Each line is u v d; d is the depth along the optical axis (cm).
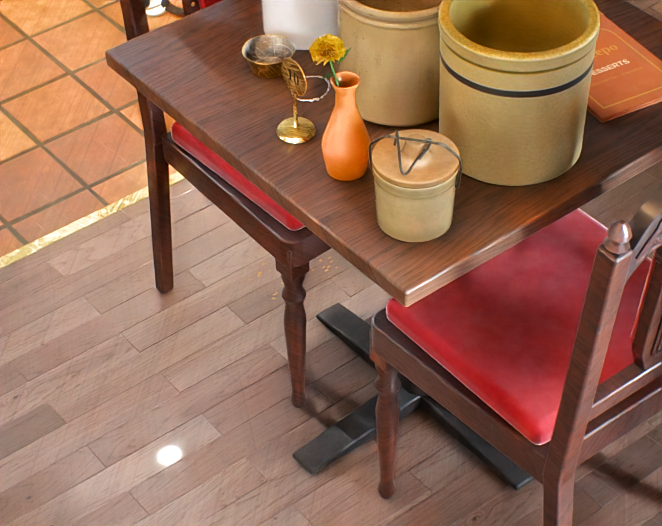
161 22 394.0
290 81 227.5
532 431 226.3
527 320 241.6
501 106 212.5
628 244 190.9
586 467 280.3
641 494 275.4
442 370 240.2
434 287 209.4
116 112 365.7
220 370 300.9
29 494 278.7
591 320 199.4
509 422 230.3
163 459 284.2
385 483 273.5
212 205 338.6
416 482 278.7
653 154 227.7
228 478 280.4
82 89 372.7
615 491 276.0
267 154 229.0
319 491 277.6
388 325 248.0
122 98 369.6
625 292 245.9
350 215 218.0
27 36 390.9
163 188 297.6
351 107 216.8
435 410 286.9
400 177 206.4
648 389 236.2
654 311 208.7
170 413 292.7
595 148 228.2
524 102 211.5
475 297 245.8
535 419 226.3
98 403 295.1
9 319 313.1
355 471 280.9
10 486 280.2
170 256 311.5
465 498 275.6
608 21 251.8
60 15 397.5
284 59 226.1
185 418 291.7
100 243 330.0
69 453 285.8
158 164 292.5
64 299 317.1
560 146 219.0
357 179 224.0
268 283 319.3
